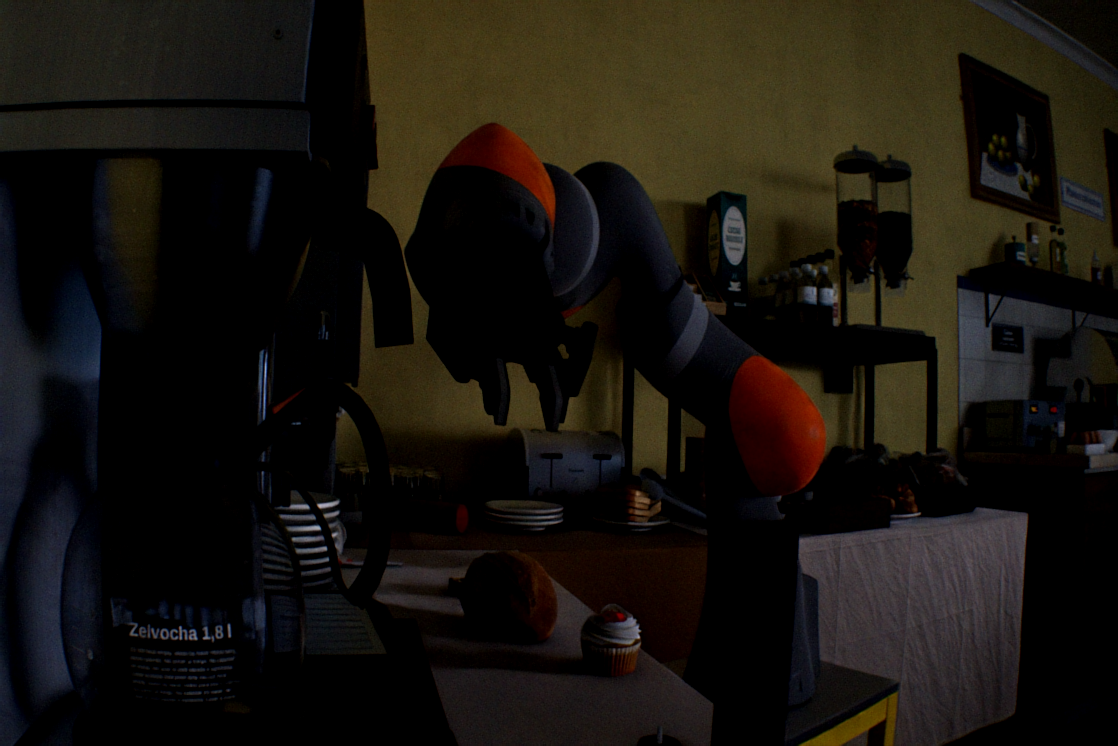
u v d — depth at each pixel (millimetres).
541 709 639
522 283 573
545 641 849
